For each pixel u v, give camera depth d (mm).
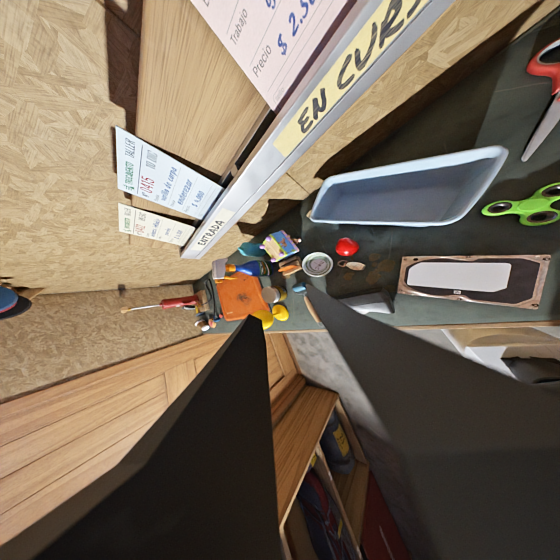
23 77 145
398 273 296
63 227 333
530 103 197
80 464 572
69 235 361
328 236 393
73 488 543
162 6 79
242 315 667
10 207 263
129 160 144
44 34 128
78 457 576
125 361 733
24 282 528
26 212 279
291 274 481
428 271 249
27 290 573
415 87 232
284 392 1278
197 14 83
